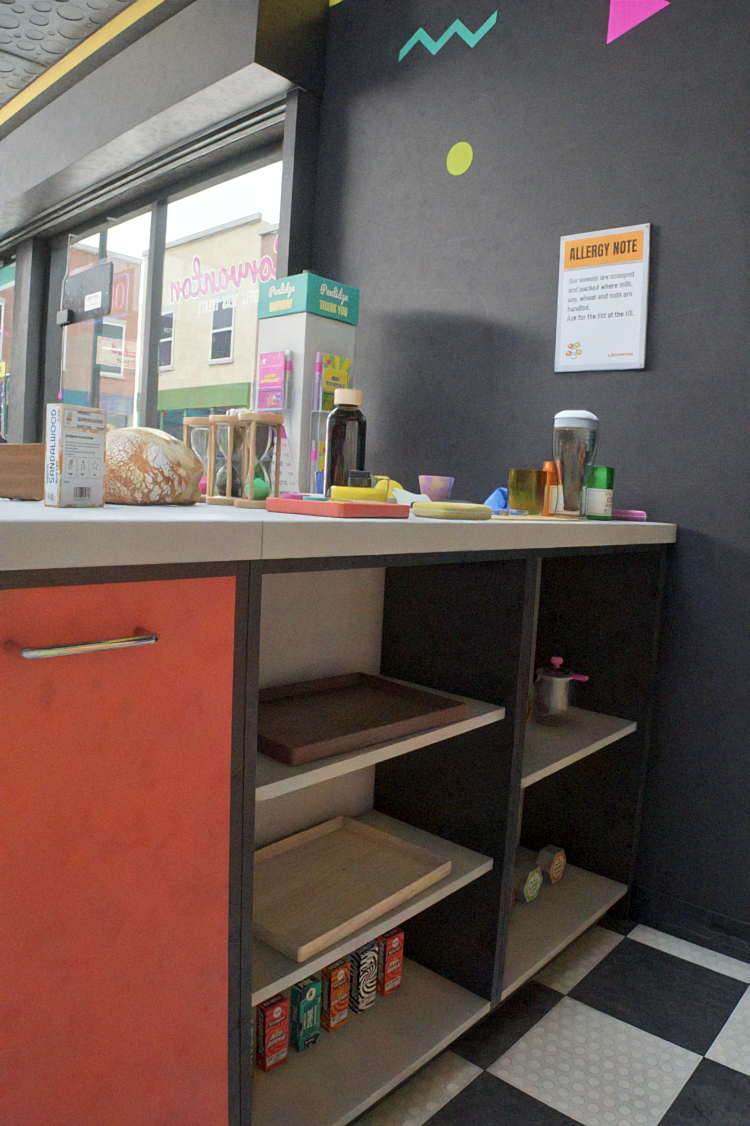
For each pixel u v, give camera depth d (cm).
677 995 150.6
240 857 85.4
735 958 163.4
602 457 184.3
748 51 154.8
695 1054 132.1
